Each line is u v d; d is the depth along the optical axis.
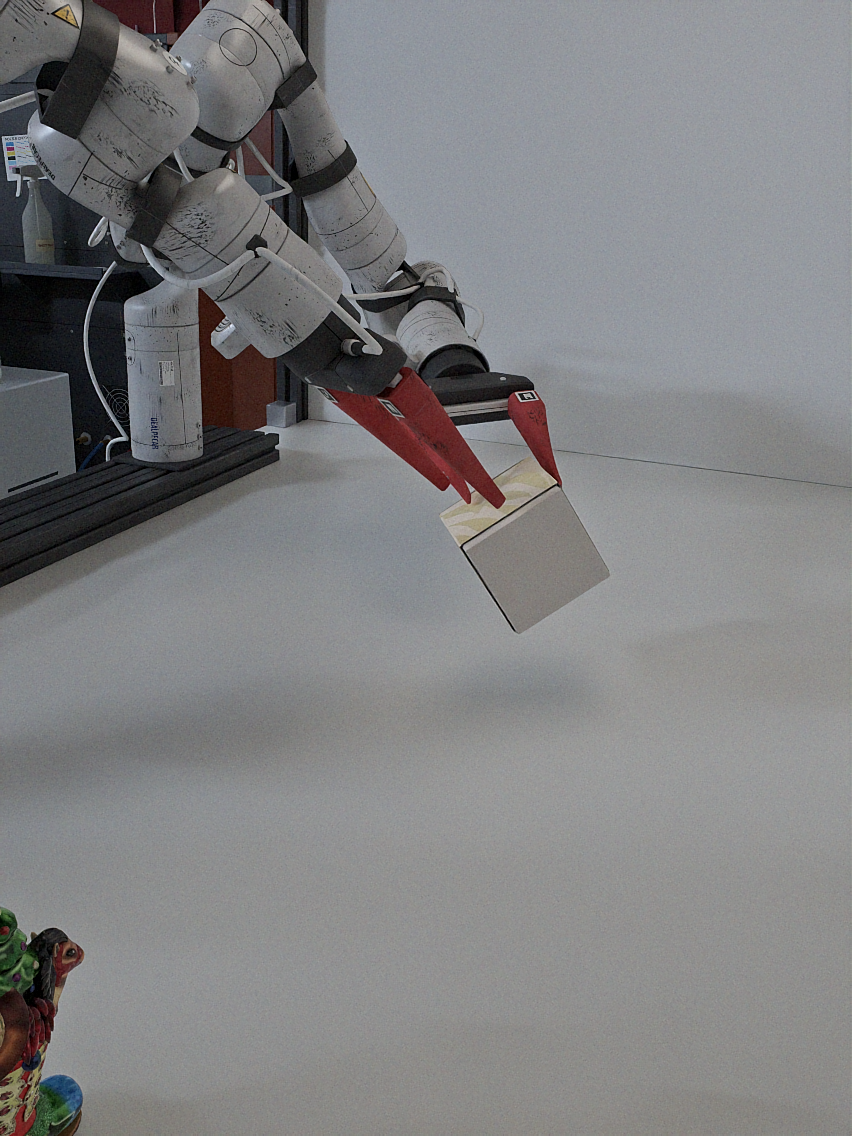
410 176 1.647
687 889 0.654
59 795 0.727
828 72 1.394
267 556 1.188
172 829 0.694
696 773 0.783
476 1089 0.504
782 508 1.435
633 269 1.566
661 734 0.837
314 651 0.959
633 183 1.529
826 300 1.482
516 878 0.659
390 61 1.603
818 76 1.400
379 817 0.716
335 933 0.605
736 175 1.475
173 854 0.669
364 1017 0.545
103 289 3.311
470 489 1.468
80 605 1.039
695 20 1.433
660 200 1.523
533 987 0.570
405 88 1.607
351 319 0.666
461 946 0.598
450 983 0.571
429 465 0.862
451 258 1.663
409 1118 0.487
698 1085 0.510
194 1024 0.536
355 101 1.642
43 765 0.762
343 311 0.662
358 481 1.486
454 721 0.845
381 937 0.603
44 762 0.766
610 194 1.545
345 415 1.817
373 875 0.657
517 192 1.594
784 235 1.476
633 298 1.579
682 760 0.800
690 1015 0.554
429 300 1.073
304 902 0.630
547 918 0.624
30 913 0.611
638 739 0.828
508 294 1.647
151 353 1.322
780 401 1.547
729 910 0.636
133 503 1.259
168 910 0.618
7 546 1.073
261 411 3.574
